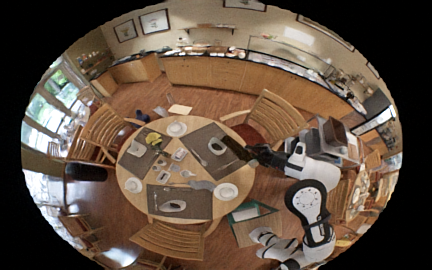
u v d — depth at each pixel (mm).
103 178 1295
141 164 798
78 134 693
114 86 1974
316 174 229
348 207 547
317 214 132
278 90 1592
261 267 651
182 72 1637
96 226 942
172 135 862
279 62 1233
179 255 358
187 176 701
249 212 1065
